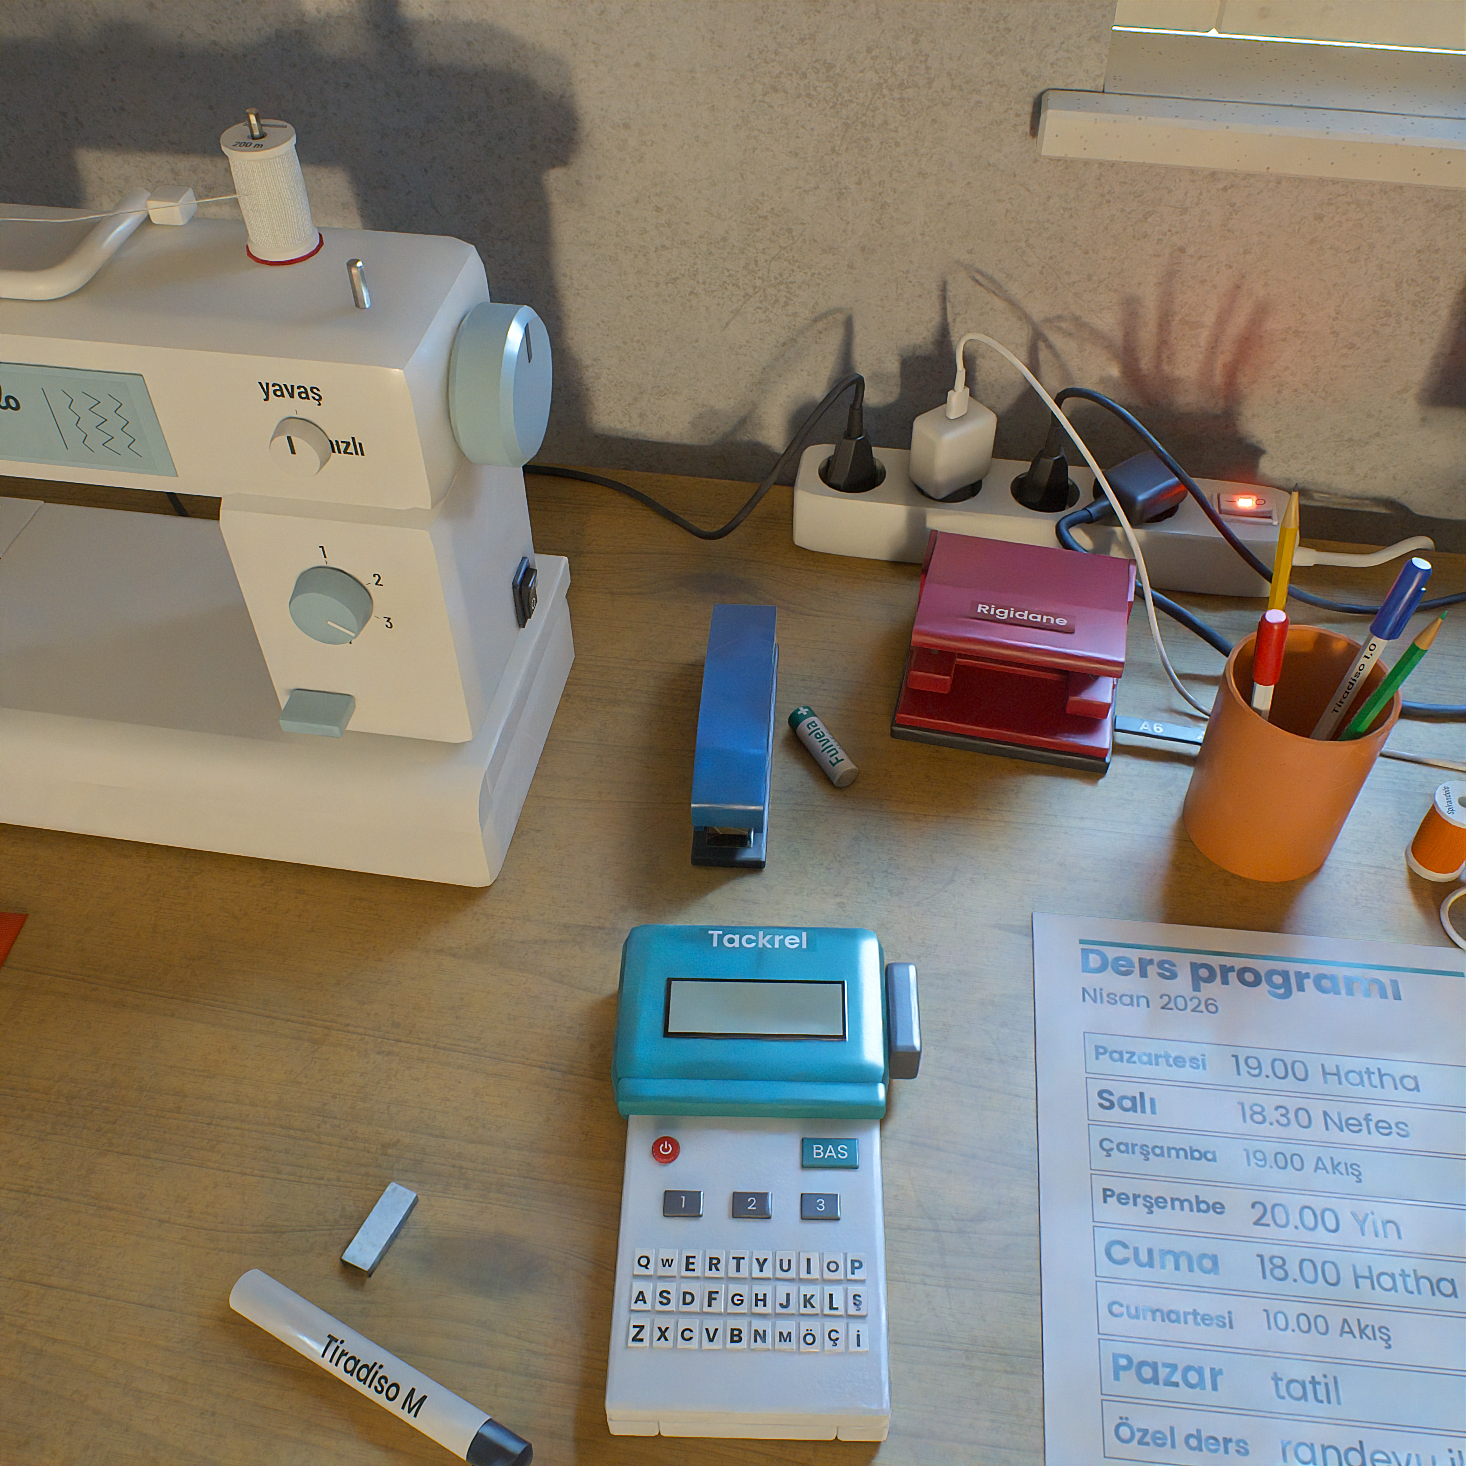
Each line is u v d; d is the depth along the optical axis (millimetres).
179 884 695
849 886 693
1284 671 688
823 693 779
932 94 757
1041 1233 575
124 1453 522
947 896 688
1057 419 791
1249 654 673
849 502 824
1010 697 752
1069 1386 536
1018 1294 560
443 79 794
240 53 802
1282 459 882
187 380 530
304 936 675
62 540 751
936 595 707
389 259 558
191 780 656
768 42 751
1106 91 741
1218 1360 542
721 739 686
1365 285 793
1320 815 657
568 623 757
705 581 841
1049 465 806
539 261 867
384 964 664
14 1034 640
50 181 881
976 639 681
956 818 721
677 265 854
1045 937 671
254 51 800
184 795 665
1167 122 720
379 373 518
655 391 922
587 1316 555
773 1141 572
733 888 692
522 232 855
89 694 675
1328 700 688
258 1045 636
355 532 563
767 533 869
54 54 820
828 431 922
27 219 562
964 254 819
